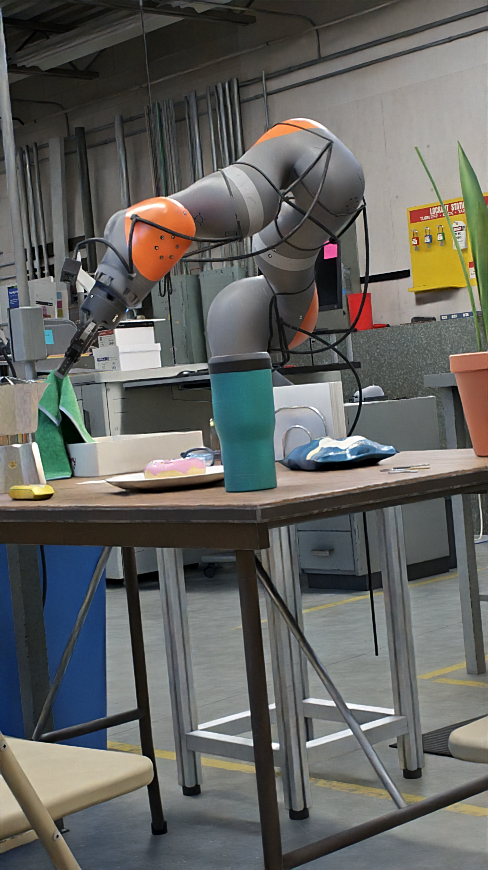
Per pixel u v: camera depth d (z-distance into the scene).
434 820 2.932
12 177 3.034
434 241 8.225
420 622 5.247
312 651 2.208
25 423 2.373
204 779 3.399
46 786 1.700
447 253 8.166
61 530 2.111
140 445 2.698
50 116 10.605
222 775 3.419
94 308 2.704
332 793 3.188
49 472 2.696
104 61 10.206
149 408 7.096
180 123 9.699
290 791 3.027
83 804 1.681
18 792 1.561
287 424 2.558
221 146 9.336
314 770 3.388
